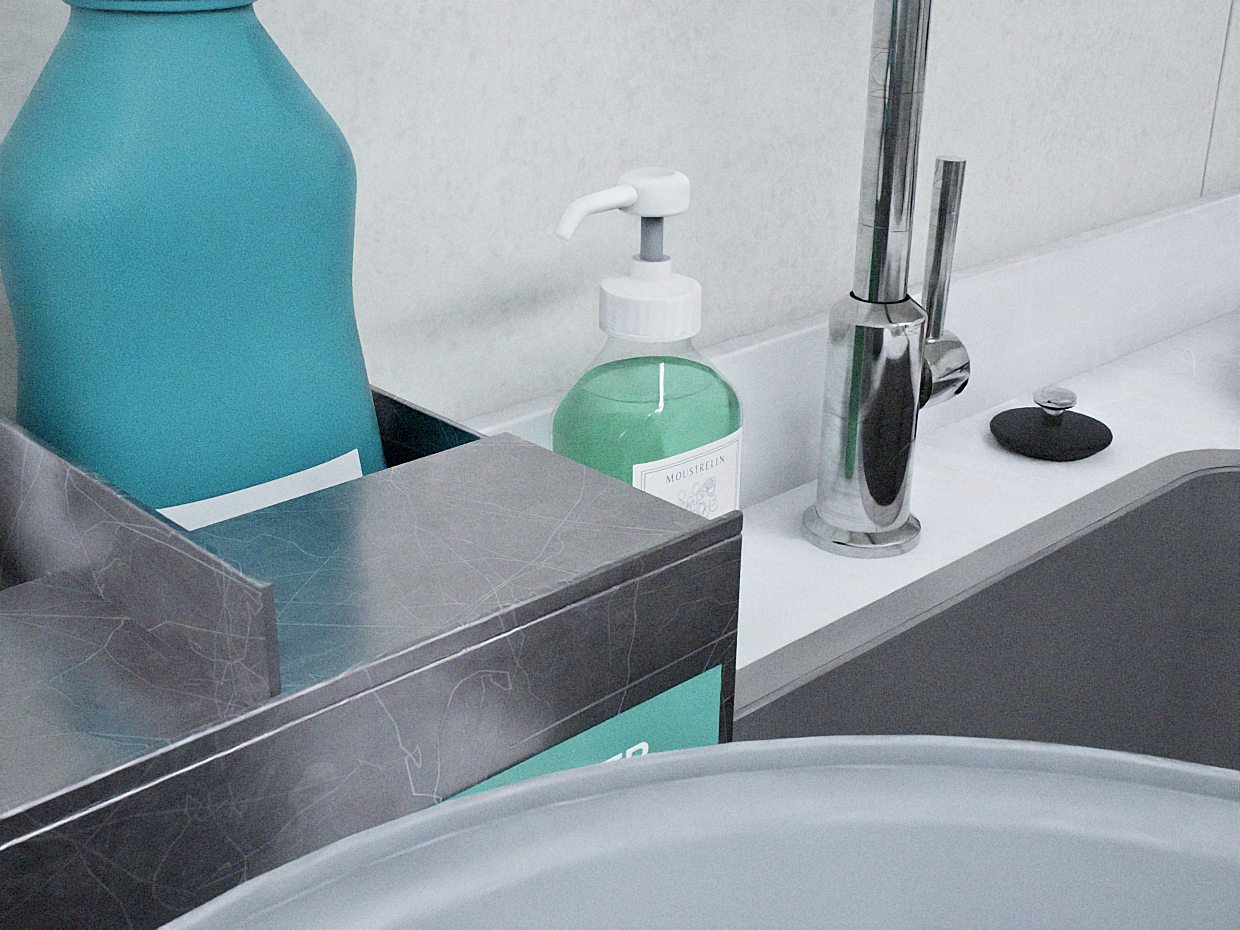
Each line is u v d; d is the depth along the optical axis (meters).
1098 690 0.767
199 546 0.318
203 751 0.300
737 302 0.715
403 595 0.364
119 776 0.288
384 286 0.575
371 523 0.400
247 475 0.431
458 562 0.380
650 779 0.295
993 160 0.826
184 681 0.327
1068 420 0.823
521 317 0.626
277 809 0.317
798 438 0.752
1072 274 0.887
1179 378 0.918
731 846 0.289
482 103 0.582
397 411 0.495
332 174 0.428
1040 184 0.865
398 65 0.551
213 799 0.305
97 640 0.342
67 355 0.402
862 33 0.722
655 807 0.290
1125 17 0.876
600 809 0.289
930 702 0.659
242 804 0.310
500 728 0.356
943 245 0.689
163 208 0.393
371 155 0.554
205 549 0.317
